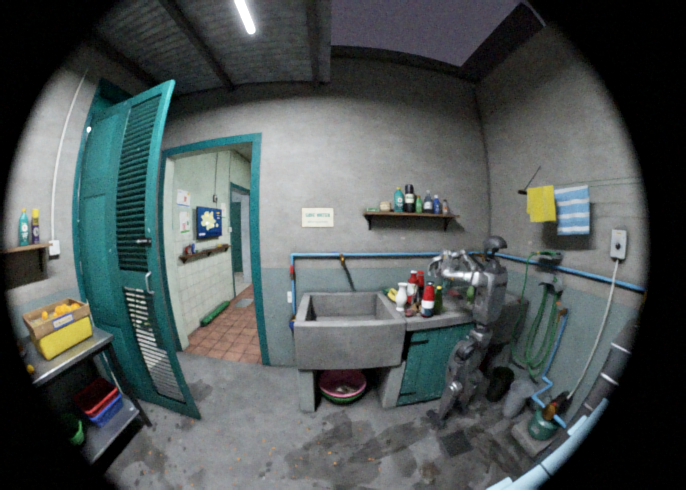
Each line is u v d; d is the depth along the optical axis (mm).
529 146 1052
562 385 592
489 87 1295
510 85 1023
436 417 1030
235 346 2112
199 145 1622
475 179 1659
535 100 828
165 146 1620
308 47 1104
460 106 1583
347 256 1729
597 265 540
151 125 819
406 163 1652
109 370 894
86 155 754
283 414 1213
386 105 1598
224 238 3406
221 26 779
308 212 1690
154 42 710
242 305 3371
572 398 453
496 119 1356
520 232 1291
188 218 2333
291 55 1201
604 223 482
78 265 800
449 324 1147
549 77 590
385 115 1609
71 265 736
